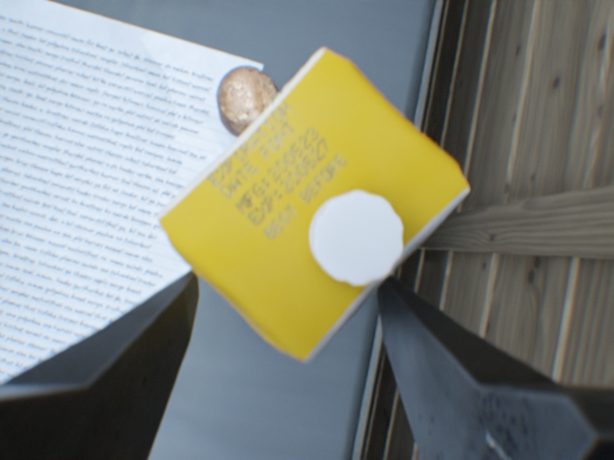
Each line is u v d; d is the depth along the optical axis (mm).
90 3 291
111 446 77
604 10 272
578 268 259
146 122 288
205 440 283
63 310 281
